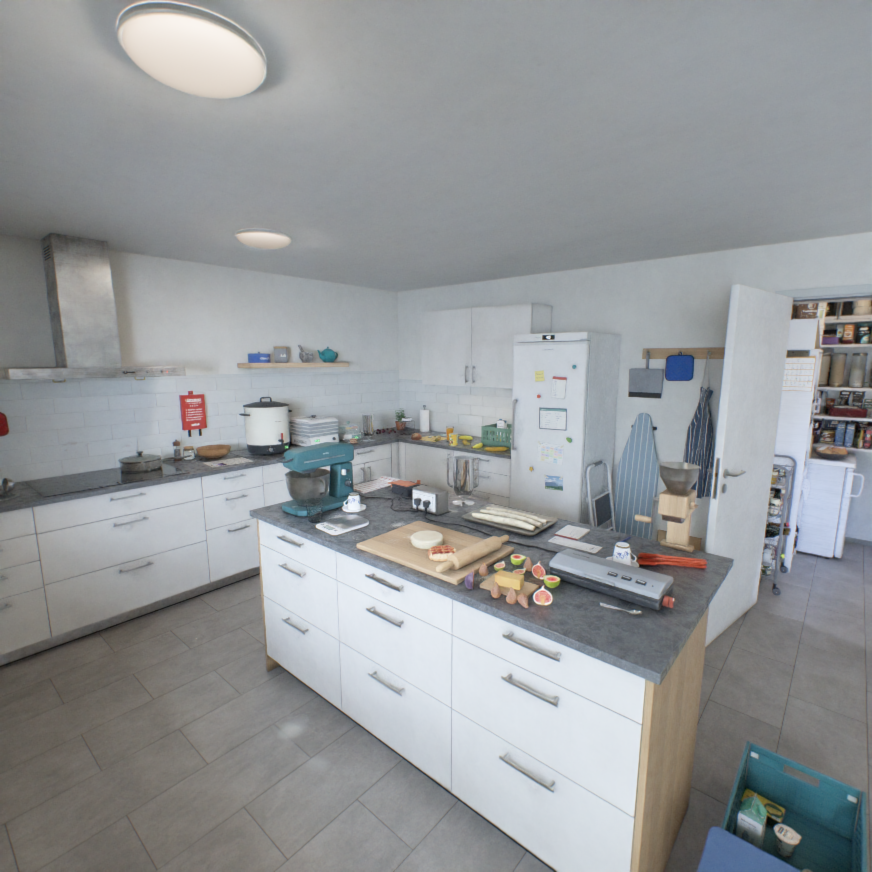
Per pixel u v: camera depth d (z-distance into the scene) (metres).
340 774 1.967
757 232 2.800
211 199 2.228
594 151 1.711
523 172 1.903
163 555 3.166
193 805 1.829
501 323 4.064
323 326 4.612
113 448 3.395
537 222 2.599
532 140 1.625
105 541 2.905
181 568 3.264
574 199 2.224
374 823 1.759
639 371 3.651
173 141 1.635
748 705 2.360
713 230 2.757
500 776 1.600
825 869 1.590
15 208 2.364
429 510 2.402
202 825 1.751
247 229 2.728
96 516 2.855
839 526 3.989
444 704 1.733
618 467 3.837
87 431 3.268
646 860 1.377
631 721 1.271
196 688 2.479
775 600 3.389
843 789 1.679
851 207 2.338
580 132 1.568
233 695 2.428
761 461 3.018
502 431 4.188
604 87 1.308
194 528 3.300
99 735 2.169
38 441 3.076
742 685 2.505
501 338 4.083
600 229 2.738
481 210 2.390
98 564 2.890
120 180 1.992
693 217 2.505
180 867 1.606
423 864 1.616
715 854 1.365
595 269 3.846
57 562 2.736
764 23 1.058
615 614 1.459
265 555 2.459
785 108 1.417
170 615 3.185
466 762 1.697
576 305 3.986
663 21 1.052
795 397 3.659
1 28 1.076
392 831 1.731
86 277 2.961
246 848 1.669
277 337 4.261
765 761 1.828
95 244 2.977
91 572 2.868
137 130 1.556
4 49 1.149
